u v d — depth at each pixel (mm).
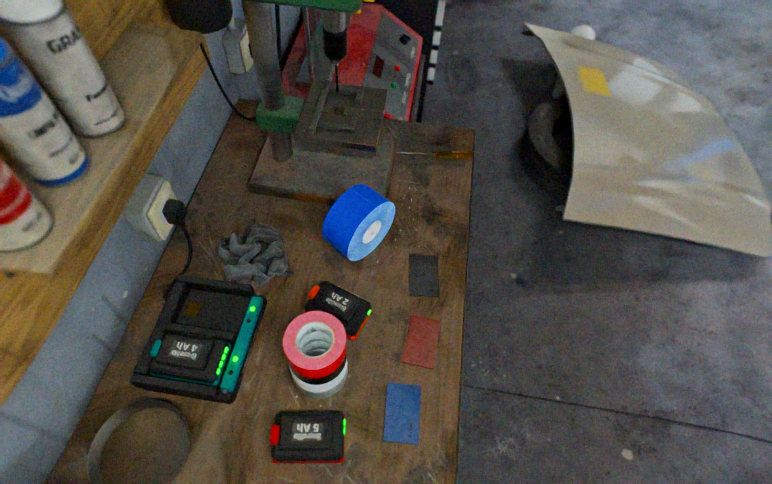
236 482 781
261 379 876
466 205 1122
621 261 2131
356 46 1630
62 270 707
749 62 2958
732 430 1741
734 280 2092
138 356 895
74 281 736
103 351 874
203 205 1100
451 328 944
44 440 764
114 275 872
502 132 2581
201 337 845
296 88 1498
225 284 919
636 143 2185
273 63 927
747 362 1885
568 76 2397
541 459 1659
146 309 949
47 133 529
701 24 3188
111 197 795
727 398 1803
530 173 2367
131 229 904
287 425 779
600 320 1965
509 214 2265
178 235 1051
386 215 987
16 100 490
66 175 573
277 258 1005
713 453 1694
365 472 794
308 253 1034
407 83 1673
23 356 662
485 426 1715
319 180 1107
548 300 2010
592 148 2107
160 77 705
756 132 2620
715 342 1926
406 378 884
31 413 727
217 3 830
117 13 748
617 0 3353
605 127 2203
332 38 854
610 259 2136
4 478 710
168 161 1000
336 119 996
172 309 887
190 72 994
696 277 2095
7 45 483
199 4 813
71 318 775
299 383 819
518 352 1876
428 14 1882
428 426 838
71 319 776
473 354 1865
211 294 938
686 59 2983
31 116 508
